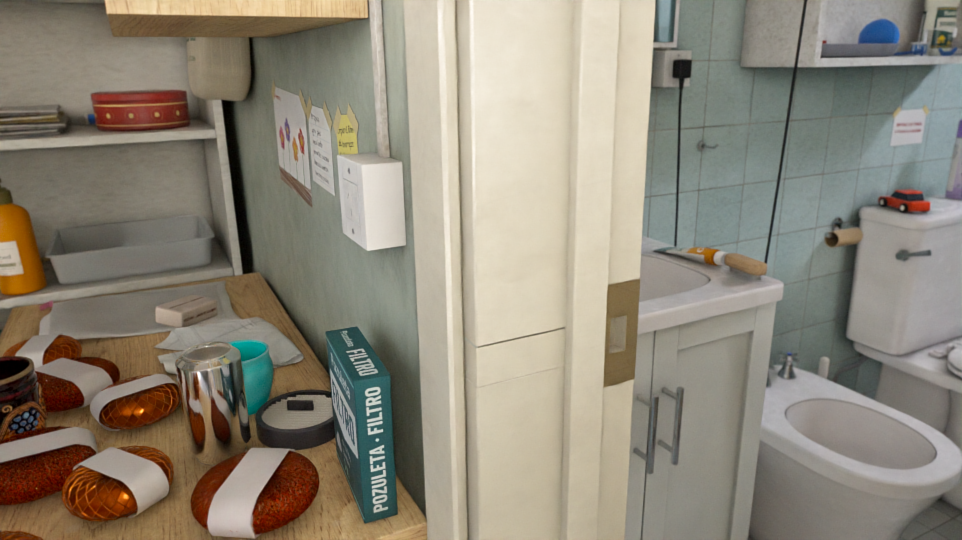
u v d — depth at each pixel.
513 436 0.539
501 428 0.531
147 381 0.843
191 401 0.705
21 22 1.498
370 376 0.606
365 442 0.617
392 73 0.579
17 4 1.487
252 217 1.460
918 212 1.843
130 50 1.607
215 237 1.798
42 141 1.301
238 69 1.139
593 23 0.463
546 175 0.491
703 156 1.623
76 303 1.191
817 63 1.435
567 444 0.558
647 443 1.146
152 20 0.600
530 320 0.518
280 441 0.761
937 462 1.439
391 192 0.590
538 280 0.511
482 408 0.518
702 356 1.162
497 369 0.515
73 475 0.657
